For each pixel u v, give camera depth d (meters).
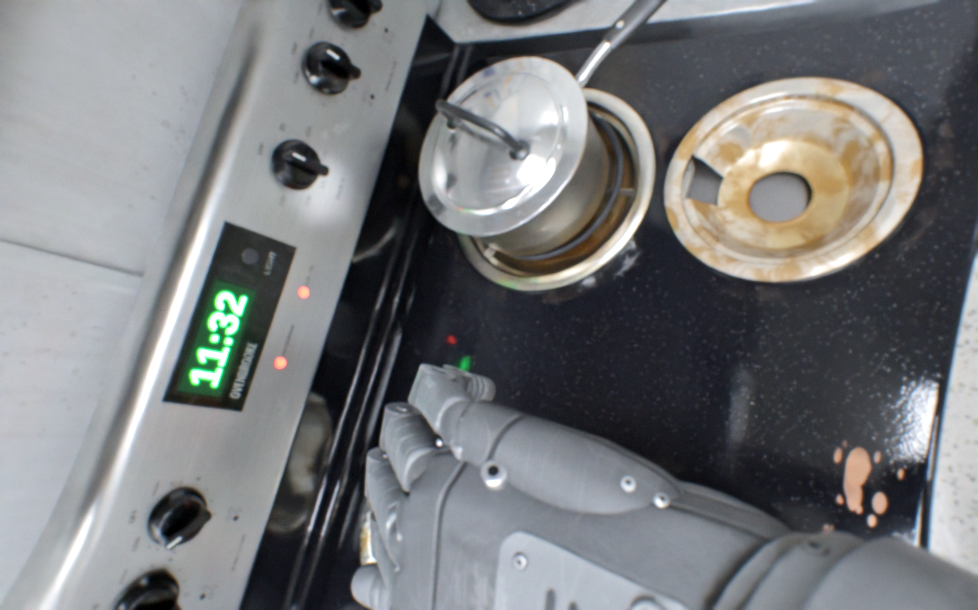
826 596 0.078
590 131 0.521
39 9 0.459
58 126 0.474
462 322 0.649
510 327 0.613
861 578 0.080
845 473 0.431
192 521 0.499
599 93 0.626
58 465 0.516
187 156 0.532
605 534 0.108
